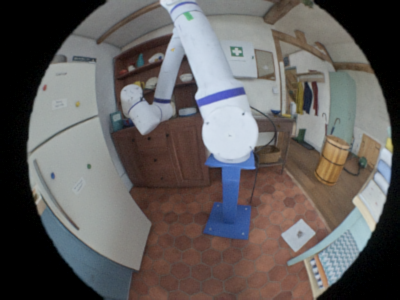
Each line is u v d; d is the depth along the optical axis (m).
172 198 1.252
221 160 0.572
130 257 0.409
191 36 0.215
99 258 0.183
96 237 0.248
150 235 0.782
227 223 0.905
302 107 2.087
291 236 0.622
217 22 0.825
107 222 0.382
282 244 0.591
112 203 0.482
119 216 0.505
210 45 0.230
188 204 1.166
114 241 0.362
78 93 0.235
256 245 0.659
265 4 0.365
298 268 0.317
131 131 1.052
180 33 0.223
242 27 0.853
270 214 0.914
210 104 0.294
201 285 0.384
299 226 0.676
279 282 0.279
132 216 0.639
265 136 1.582
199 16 0.177
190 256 0.629
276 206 0.982
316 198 0.880
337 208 0.602
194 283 0.399
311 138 2.039
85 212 0.254
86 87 0.280
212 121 0.304
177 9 0.151
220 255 0.630
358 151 1.146
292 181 1.254
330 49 0.573
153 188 1.414
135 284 0.266
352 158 1.212
